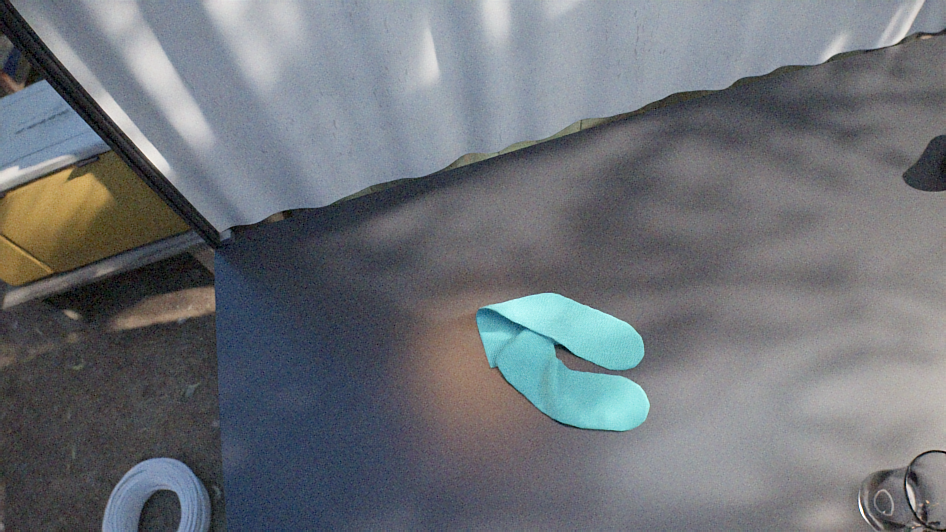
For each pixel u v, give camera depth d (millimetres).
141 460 1438
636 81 846
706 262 747
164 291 1722
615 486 617
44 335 1694
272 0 576
